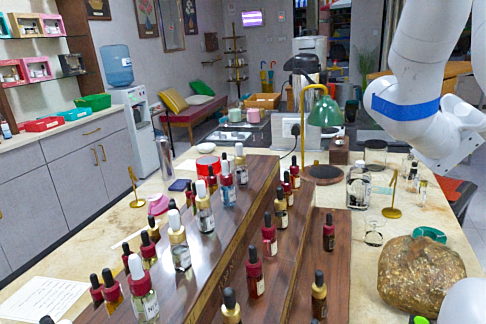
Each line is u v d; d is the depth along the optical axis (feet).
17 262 6.681
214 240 1.624
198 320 1.298
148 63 12.982
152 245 1.674
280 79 20.387
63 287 2.182
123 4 11.418
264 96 7.288
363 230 2.525
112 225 2.881
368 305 1.850
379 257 2.008
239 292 1.588
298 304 1.775
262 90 20.170
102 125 8.770
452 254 1.852
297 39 5.935
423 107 1.377
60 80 9.060
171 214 1.318
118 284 1.425
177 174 3.846
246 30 19.868
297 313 1.719
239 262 1.769
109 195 9.159
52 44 8.770
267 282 1.637
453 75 8.086
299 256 1.901
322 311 1.624
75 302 2.048
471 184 6.017
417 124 1.421
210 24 18.319
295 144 4.087
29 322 1.931
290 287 1.636
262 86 20.055
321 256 2.132
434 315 1.675
